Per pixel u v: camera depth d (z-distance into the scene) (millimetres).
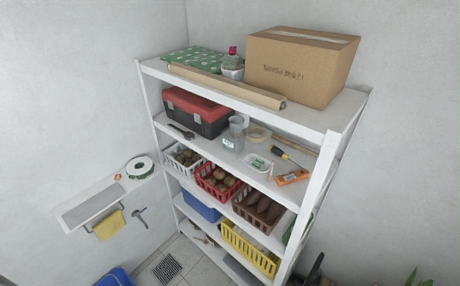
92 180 1167
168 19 1137
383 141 832
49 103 885
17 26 737
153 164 1268
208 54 1101
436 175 771
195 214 1617
